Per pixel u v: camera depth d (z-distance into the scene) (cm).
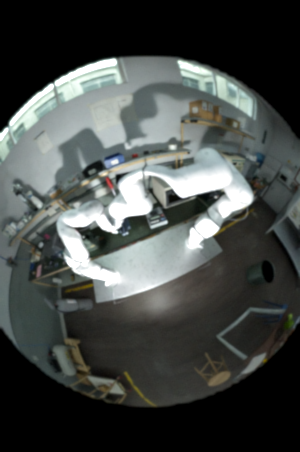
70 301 83.1
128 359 63.5
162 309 106.1
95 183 95.3
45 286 102.3
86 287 135.0
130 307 112.7
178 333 82.7
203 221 36.8
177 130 72.2
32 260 82.2
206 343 64.3
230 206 27.6
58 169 62.4
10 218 53.3
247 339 42.3
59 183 60.7
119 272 68.2
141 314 105.5
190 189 21.0
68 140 47.2
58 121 28.0
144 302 115.0
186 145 90.0
